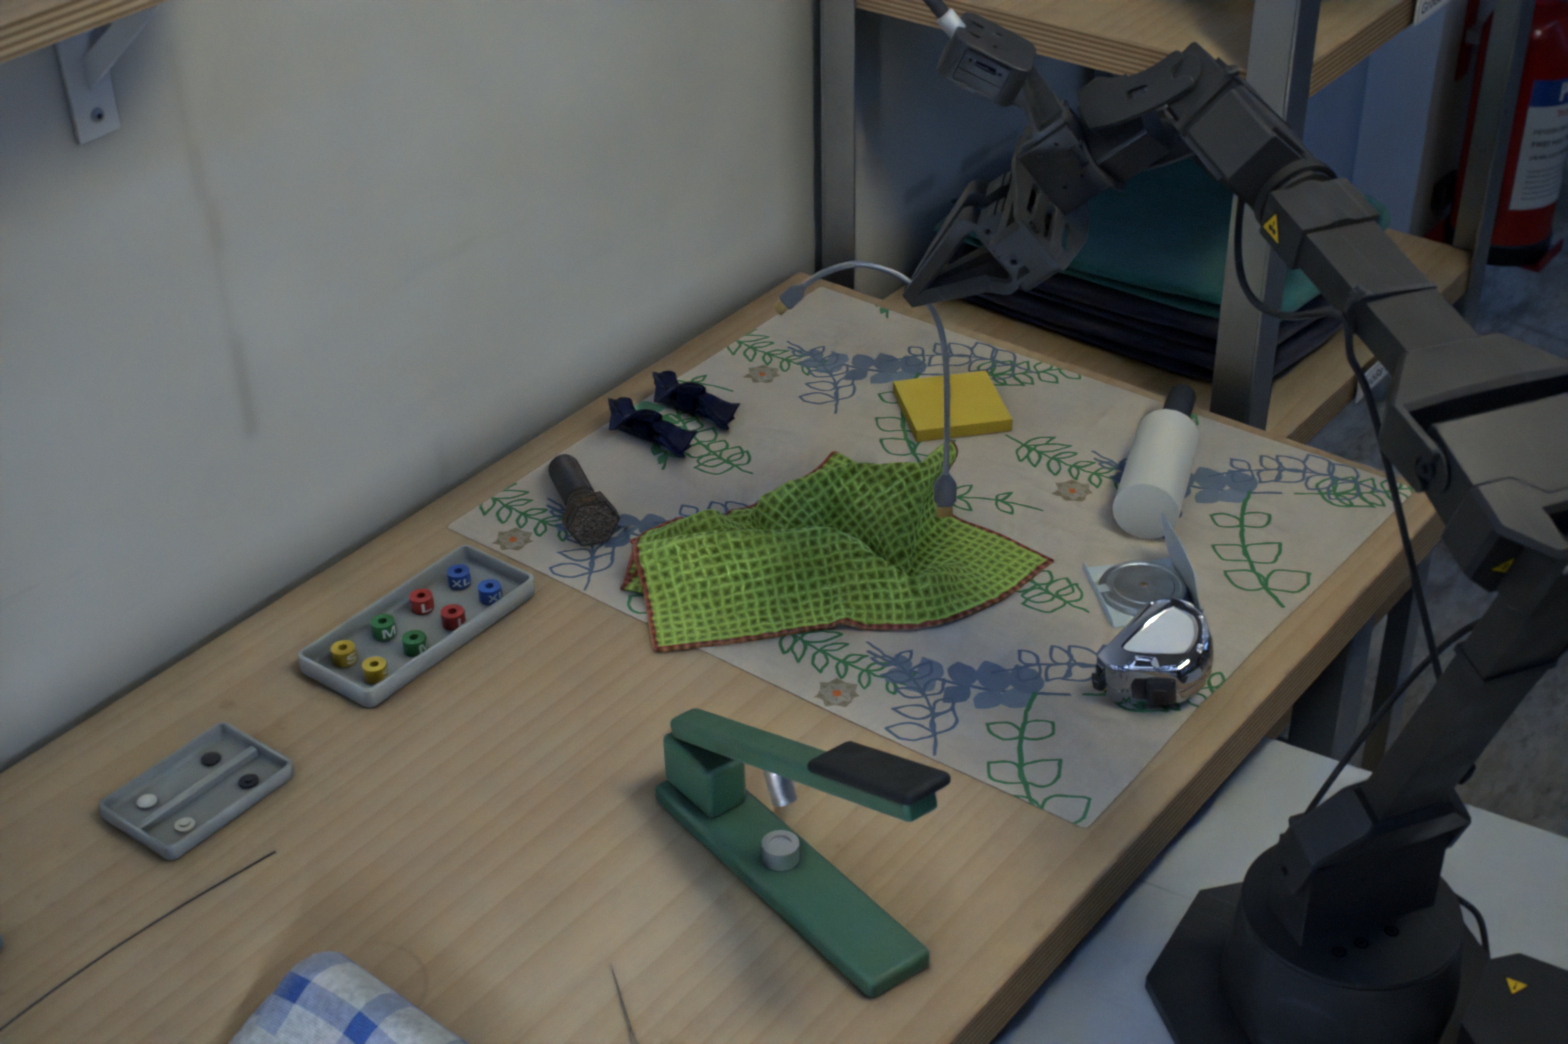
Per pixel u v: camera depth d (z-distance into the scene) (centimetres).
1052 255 118.3
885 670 141.8
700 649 144.3
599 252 167.5
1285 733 269.6
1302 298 182.4
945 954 120.6
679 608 147.2
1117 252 189.7
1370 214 109.5
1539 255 315.7
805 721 137.8
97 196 127.8
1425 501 157.0
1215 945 130.4
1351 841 114.5
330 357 147.9
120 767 135.5
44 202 125.0
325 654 144.1
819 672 141.8
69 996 119.4
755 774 133.6
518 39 152.2
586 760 135.1
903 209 201.6
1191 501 157.5
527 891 125.5
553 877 126.4
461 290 156.3
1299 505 156.7
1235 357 168.0
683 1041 115.7
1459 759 110.4
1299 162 110.8
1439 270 203.1
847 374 173.8
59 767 135.6
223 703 140.6
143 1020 117.8
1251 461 161.8
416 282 152.2
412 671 141.6
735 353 177.0
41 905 125.4
